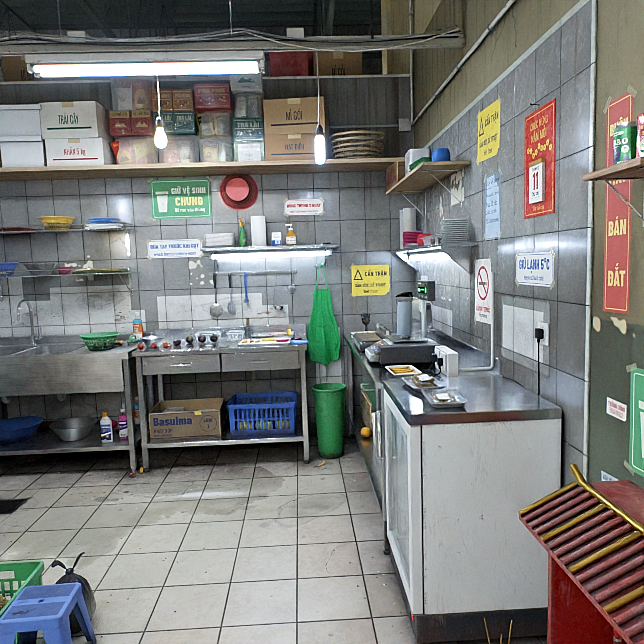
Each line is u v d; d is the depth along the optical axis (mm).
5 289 4200
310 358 4353
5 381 3662
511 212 2345
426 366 2834
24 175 3907
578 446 1846
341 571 2493
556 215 1940
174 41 2823
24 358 3646
